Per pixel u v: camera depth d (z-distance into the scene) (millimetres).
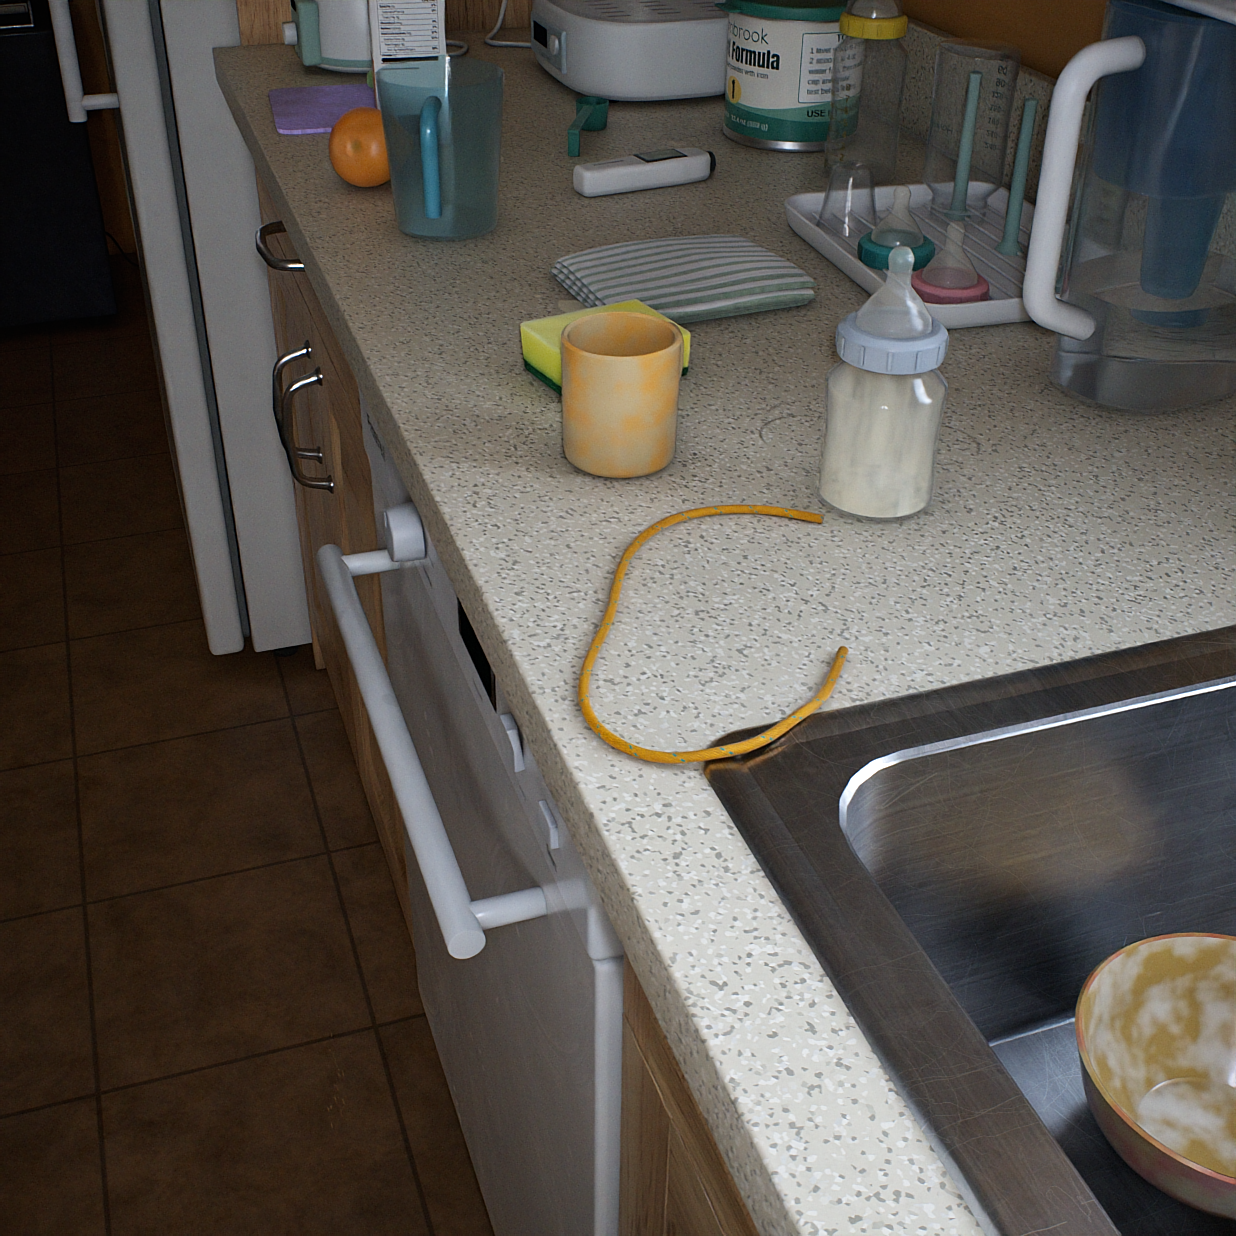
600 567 765
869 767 630
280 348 1916
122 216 3712
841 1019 516
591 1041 793
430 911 1352
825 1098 487
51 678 2223
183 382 1963
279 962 1753
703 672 689
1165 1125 699
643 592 746
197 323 1940
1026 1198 453
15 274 3222
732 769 623
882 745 641
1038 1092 722
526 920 911
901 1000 520
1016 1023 754
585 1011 794
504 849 940
